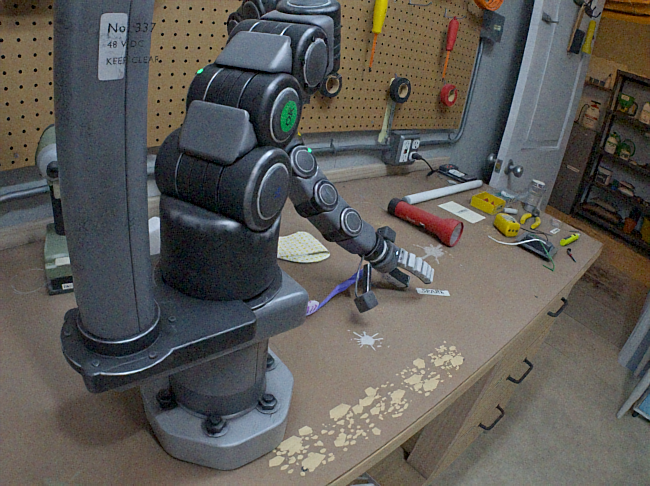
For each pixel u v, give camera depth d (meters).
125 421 0.405
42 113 0.577
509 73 1.555
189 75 0.729
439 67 1.200
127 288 0.230
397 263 0.645
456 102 1.347
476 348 0.610
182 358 0.269
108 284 0.221
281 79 0.276
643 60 3.411
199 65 0.732
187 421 0.372
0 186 0.595
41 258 0.630
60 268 0.534
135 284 0.234
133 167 0.203
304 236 0.810
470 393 0.907
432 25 1.090
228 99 0.277
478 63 1.345
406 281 0.717
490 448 1.458
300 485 0.379
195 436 0.358
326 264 0.764
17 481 0.307
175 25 0.660
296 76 0.296
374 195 1.110
